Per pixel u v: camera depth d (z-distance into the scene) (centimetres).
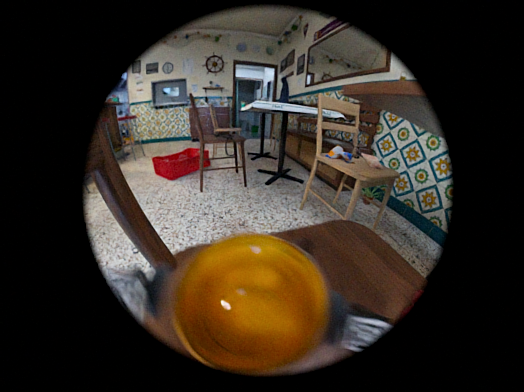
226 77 328.8
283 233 25.1
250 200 118.9
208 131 346.7
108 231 69.5
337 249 22.1
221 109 330.8
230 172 171.5
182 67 285.3
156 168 146.8
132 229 12.1
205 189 130.4
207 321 10.0
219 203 111.8
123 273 5.1
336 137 184.4
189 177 152.3
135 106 289.8
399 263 18.7
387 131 113.8
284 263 14.3
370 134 127.1
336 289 16.0
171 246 70.4
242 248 15.0
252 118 698.6
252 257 15.1
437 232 75.3
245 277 15.3
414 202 95.5
